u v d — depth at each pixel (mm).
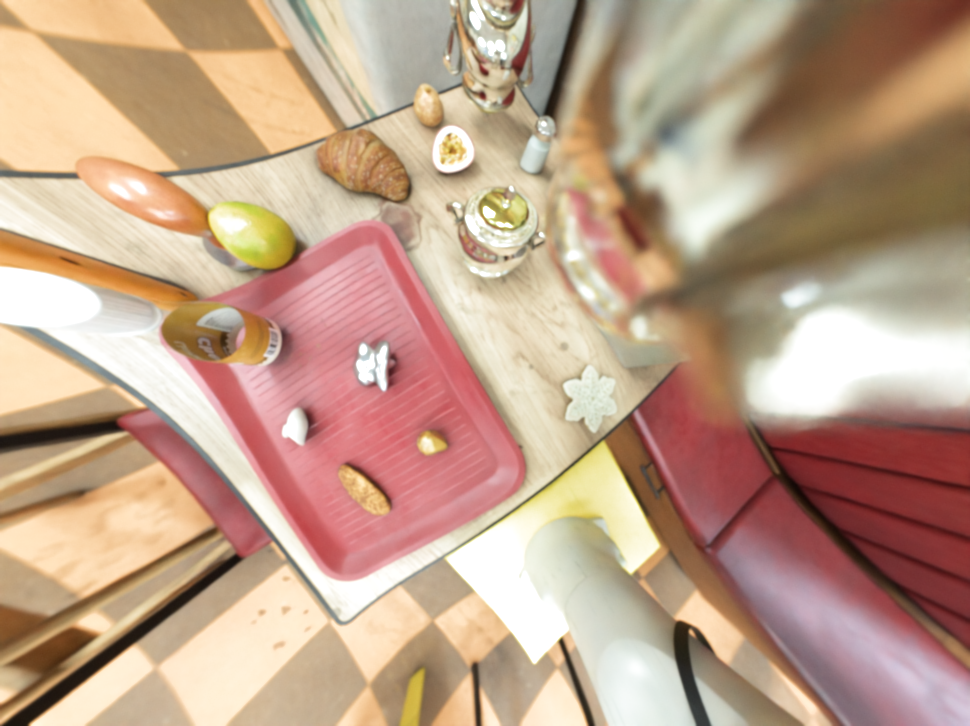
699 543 751
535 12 609
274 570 900
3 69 898
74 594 834
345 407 311
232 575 879
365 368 300
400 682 960
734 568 752
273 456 284
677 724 192
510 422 349
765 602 761
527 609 417
